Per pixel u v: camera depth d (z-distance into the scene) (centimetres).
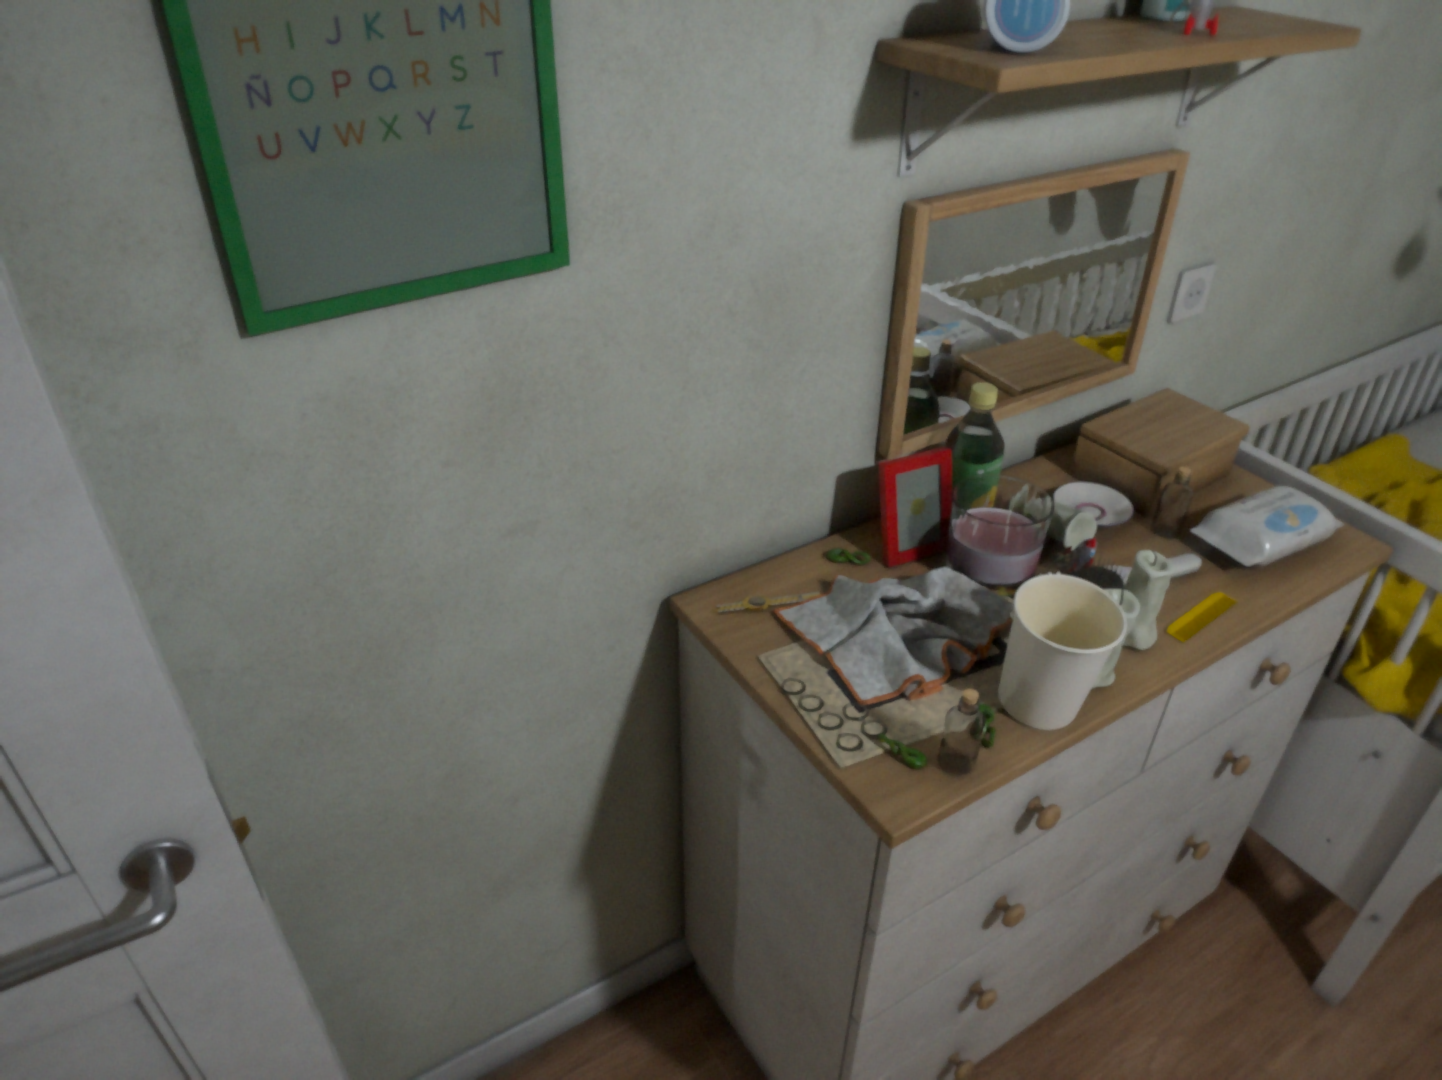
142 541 89.9
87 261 76.4
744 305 112.7
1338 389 188.1
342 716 111.9
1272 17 122.6
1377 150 167.1
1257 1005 170.9
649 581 126.7
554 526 114.3
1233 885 190.8
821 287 117.3
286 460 93.5
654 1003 172.7
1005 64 93.8
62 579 62.4
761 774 123.4
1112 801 128.6
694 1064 163.9
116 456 85.0
